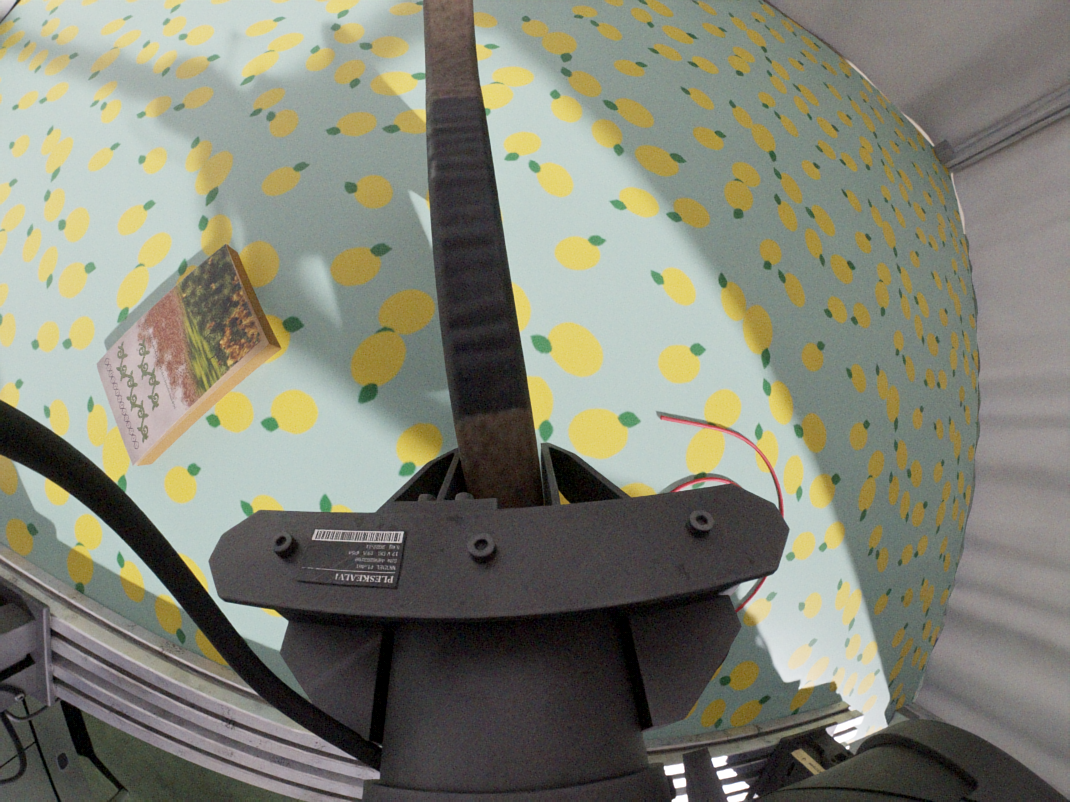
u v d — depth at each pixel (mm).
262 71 236
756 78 365
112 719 140
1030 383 355
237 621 213
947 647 376
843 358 349
